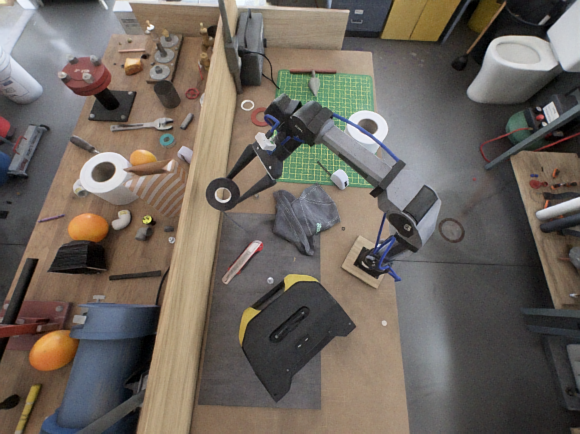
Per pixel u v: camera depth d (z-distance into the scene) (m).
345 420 0.682
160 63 1.046
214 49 0.773
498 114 2.123
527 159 1.718
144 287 0.761
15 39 2.322
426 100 2.161
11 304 0.656
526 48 1.892
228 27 0.803
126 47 1.100
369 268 0.771
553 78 1.933
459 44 2.403
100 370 0.517
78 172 0.889
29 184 1.829
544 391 1.445
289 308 0.654
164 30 1.043
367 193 0.914
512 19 1.938
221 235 0.849
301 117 0.447
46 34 2.350
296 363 0.619
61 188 0.867
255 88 1.073
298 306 0.652
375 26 2.283
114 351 0.537
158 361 0.487
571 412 1.413
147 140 0.939
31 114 2.039
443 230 1.765
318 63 1.129
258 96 1.058
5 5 2.466
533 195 1.626
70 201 0.851
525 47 1.891
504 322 1.567
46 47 2.294
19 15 2.431
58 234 0.812
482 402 1.422
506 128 1.959
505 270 1.677
